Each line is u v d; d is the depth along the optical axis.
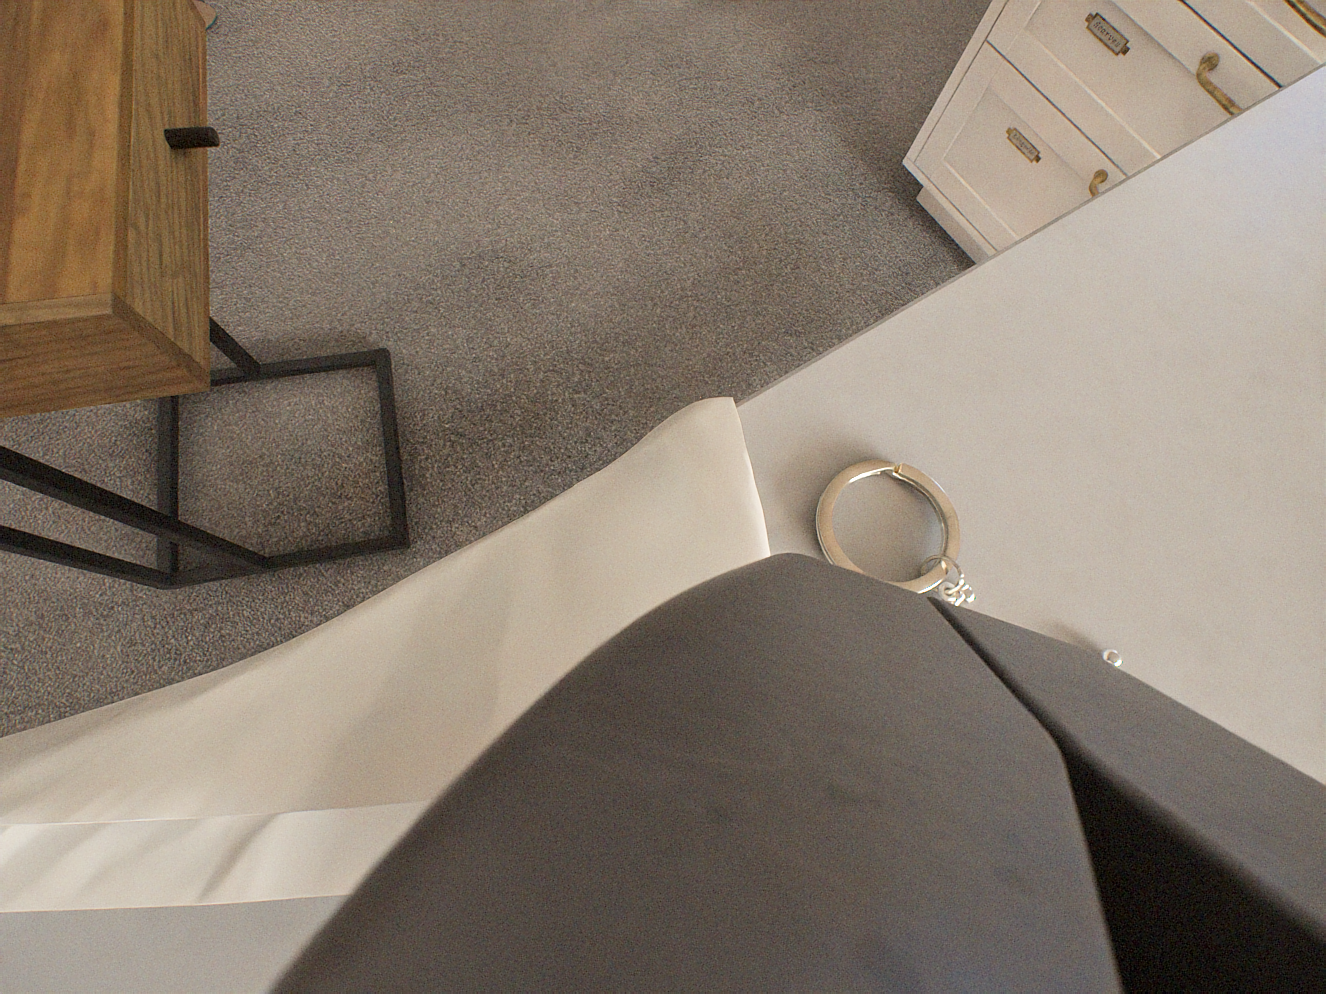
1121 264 0.162
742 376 1.162
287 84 1.261
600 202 1.249
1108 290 0.159
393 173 1.222
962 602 0.128
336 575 0.986
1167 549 0.139
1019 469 0.141
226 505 1.002
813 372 0.144
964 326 0.151
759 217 1.276
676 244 1.236
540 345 1.141
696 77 1.373
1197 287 0.162
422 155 1.241
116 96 0.421
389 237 1.178
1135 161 0.918
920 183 1.345
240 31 1.289
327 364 1.056
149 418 1.032
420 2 1.361
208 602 0.956
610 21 1.398
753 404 0.140
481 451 1.070
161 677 0.919
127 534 0.974
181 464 1.014
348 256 1.157
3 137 0.403
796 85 1.395
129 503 0.676
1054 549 0.136
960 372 0.147
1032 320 0.154
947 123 1.125
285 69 1.272
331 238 1.165
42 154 0.402
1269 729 0.129
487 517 1.037
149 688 0.913
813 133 1.358
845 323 1.219
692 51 1.395
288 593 0.971
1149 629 0.133
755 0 1.463
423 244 1.181
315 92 1.262
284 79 1.264
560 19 1.386
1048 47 0.936
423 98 1.283
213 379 1.029
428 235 1.187
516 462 1.070
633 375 1.141
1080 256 0.162
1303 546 0.142
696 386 1.147
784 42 1.432
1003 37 0.974
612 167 1.278
